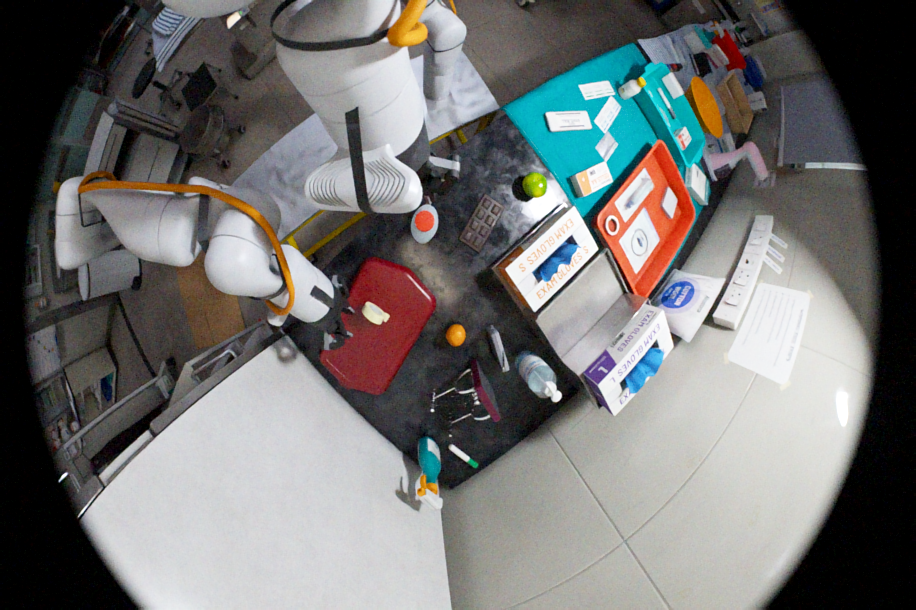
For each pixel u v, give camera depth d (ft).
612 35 4.242
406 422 2.271
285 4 0.205
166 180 3.005
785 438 0.452
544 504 1.684
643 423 1.610
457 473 2.452
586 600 0.772
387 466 1.981
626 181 1.914
